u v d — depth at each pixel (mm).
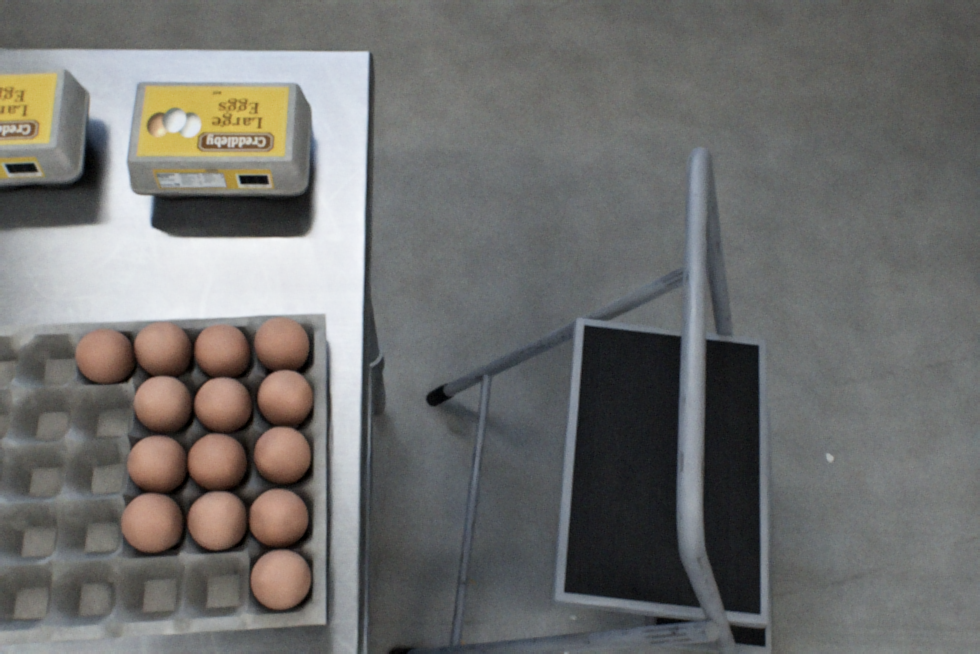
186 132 841
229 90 861
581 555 1171
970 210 1971
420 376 1760
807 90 2074
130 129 920
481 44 2078
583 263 1873
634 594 1156
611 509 1197
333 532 775
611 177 1957
